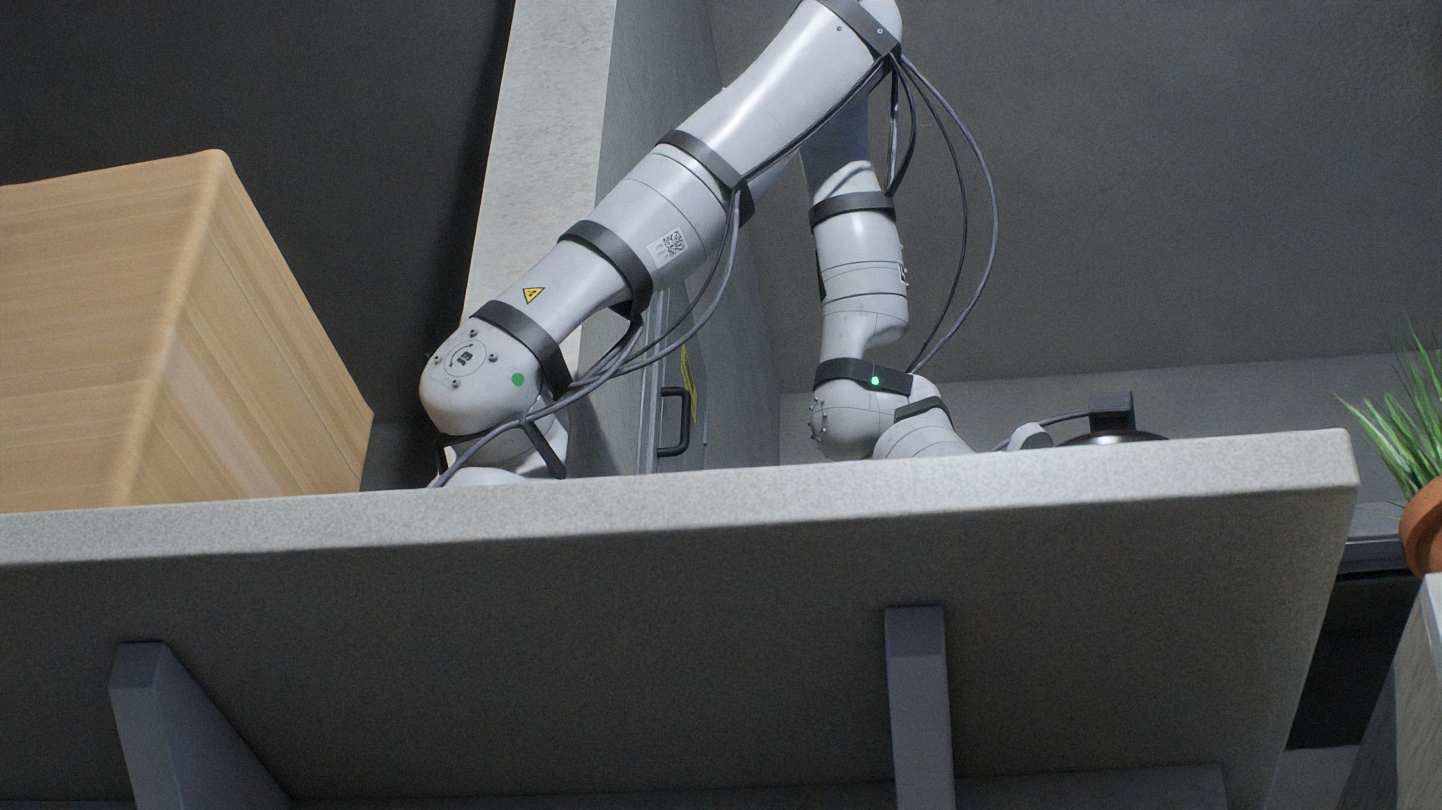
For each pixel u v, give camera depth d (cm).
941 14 248.9
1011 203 280.3
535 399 122.4
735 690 93.5
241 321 112.3
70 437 97.5
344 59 258.0
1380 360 307.6
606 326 155.3
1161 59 254.2
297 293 122.1
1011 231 285.7
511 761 101.5
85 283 105.9
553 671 92.2
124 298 104.2
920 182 277.1
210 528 85.1
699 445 202.8
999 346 310.0
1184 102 261.0
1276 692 92.8
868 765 100.7
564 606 86.7
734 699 94.3
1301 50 251.4
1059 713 95.0
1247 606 85.4
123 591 86.9
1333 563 82.1
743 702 94.6
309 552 83.5
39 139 271.7
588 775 102.7
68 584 86.6
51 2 248.3
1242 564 82.3
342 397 128.8
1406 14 244.5
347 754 101.5
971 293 298.6
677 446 172.9
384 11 250.3
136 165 112.5
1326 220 280.8
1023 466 80.4
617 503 82.5
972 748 98.7
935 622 85.0
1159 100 260.9
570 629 88.5
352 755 101.6
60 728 100.5
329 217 286.4
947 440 122.8
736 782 103.0
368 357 316.6
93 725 99.9
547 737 98.7
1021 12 248.0
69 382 100.5
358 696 95.4
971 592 84.7
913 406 129.9
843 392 130.1
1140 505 78.4
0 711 99.1
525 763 101.6
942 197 279.7
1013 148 270.3
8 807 109.7
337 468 126.5
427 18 251.4
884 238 133.5
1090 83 258.7
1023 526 79.9
